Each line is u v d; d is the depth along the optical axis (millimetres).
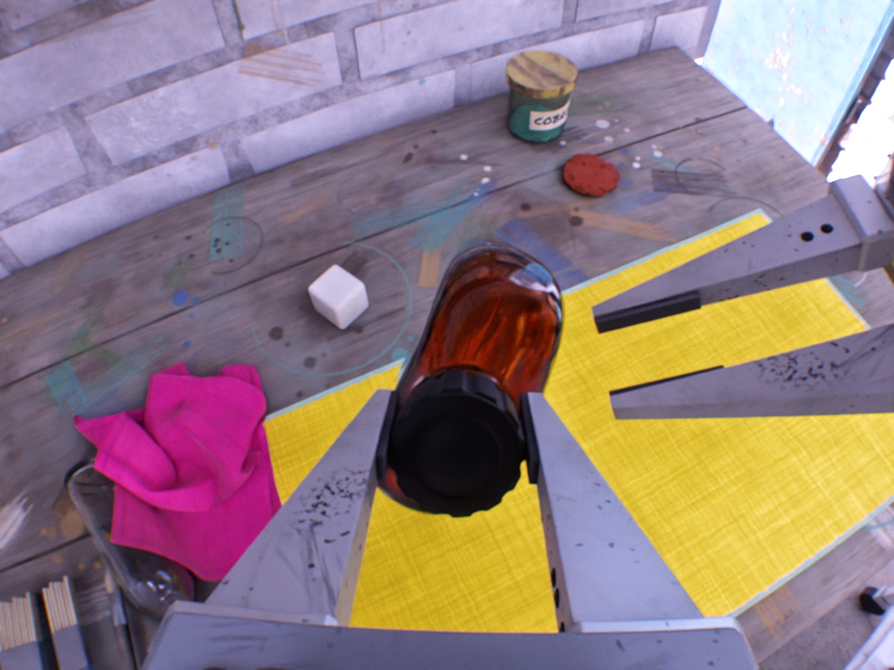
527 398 162
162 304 621
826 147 1799
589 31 780
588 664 60
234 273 640
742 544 478
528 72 678
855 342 144
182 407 530
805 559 468
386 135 752
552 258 642
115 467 461
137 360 585
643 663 60
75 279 643
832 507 491
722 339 583
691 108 778
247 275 638
